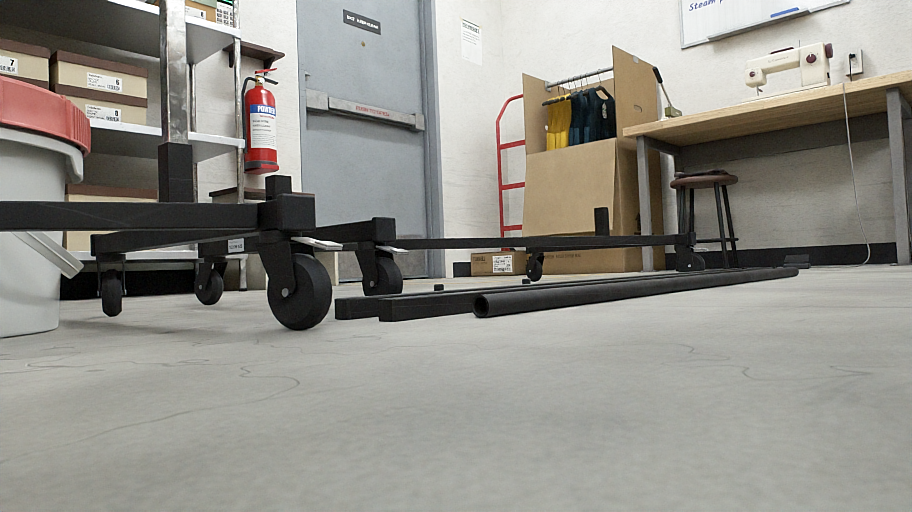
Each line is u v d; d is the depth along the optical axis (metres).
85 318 0.939
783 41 3.151
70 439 0.210
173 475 0.167
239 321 0.744
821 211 3.032
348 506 0.140
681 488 0.143
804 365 0.296
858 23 2.926
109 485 0.160
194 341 0.525
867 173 2.901
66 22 2.194
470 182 4.076
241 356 0.413
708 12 3.403
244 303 1.255
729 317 0.551
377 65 3.662
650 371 0.296
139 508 0.143
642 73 3.461
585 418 0.211
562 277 2.614
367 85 3.595
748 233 3.267
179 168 0.770
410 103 3.849
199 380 0.321
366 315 0.717
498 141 4.118
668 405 0.225
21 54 1.901
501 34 4.422
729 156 3.251
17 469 0.178
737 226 3.306
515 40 4.342
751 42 3.257
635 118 3.364
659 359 0.331
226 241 1.160
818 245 3.041
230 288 2.591
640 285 0.909
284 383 0.302
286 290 0.577
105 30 2.276
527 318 0.625
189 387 0.302
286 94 3.061
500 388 0.269
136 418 0.238
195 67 2.722
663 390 0.251
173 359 0.411
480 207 4.139
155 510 0.142
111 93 2.077
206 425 0.222
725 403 0.224
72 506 0.146
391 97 3.732
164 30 0.775
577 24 3.993
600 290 0.819
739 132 3.117
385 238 0.859
